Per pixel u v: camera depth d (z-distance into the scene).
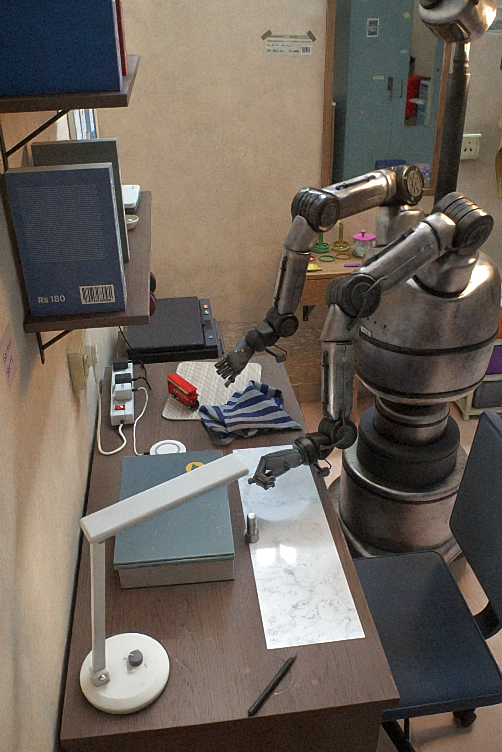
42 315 1.080
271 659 1.126
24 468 1.000
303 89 2.523
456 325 1.627
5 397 0.926
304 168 2.678
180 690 1.077
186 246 2.782
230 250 2.815
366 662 1.116
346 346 1.404
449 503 1.941
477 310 1.632
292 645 1.149
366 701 1.053
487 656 1.457
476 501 1.522
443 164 1.594
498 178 2.762
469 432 2.995
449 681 1.397
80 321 1.066
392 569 1.682
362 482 1.957
